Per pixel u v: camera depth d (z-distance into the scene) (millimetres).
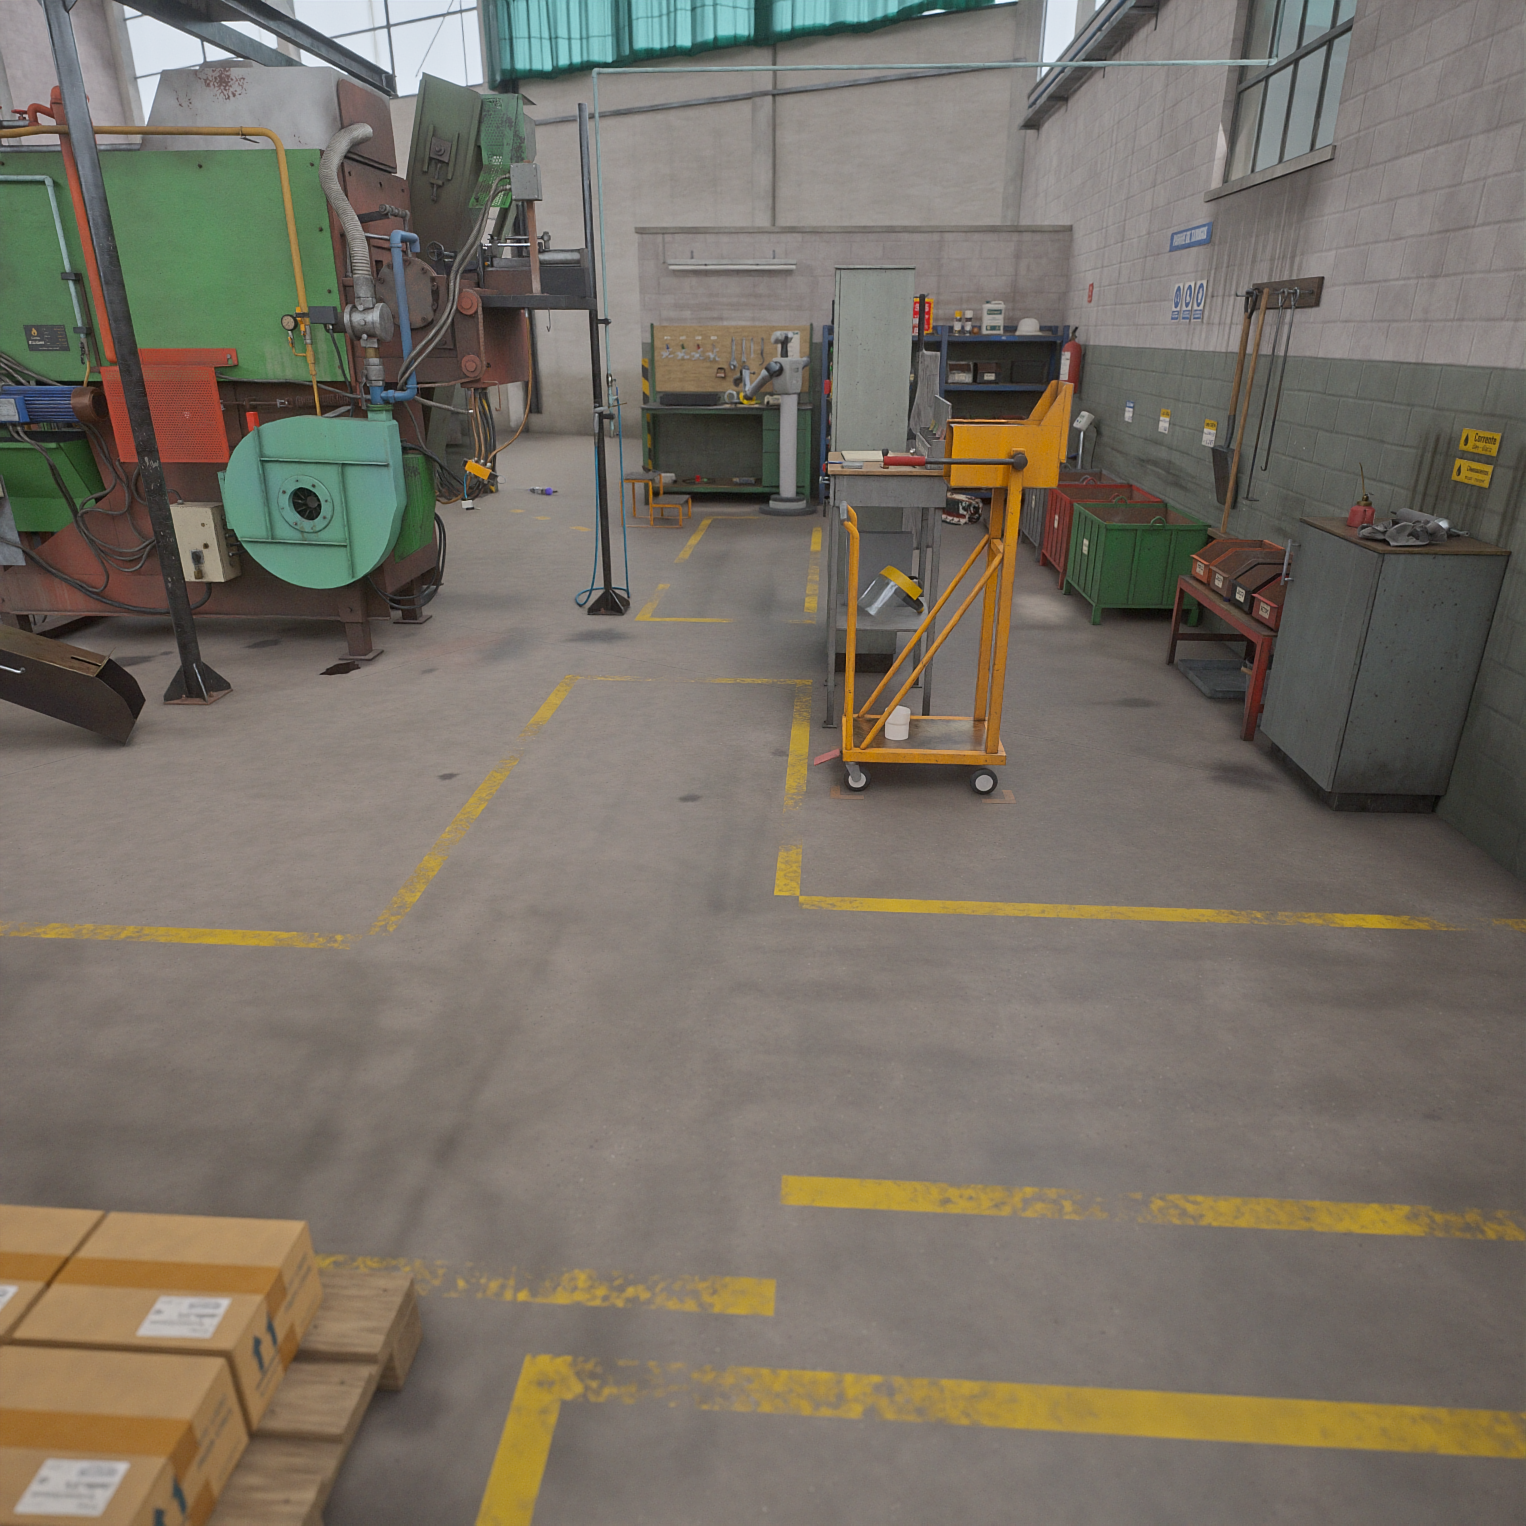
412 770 4033
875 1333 1770
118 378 4936
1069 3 10539
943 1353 1735
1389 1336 1763
